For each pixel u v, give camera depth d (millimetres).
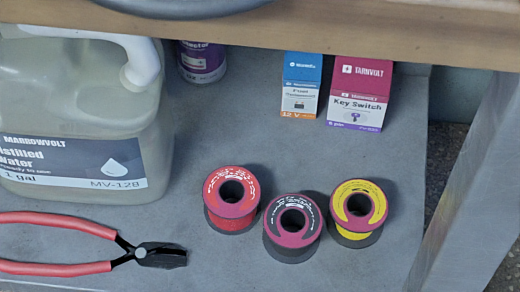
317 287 964
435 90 1212
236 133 1043
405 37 346
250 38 357
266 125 1047
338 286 964
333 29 346
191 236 988
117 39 803
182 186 1014
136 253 969
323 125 1047
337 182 1016
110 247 982
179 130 1044
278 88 1068
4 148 903
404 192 1011
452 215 581
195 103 1059
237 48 1092
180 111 1055
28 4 354
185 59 1030
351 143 1037
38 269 958
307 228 947
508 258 1192
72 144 882
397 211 1001
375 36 347
